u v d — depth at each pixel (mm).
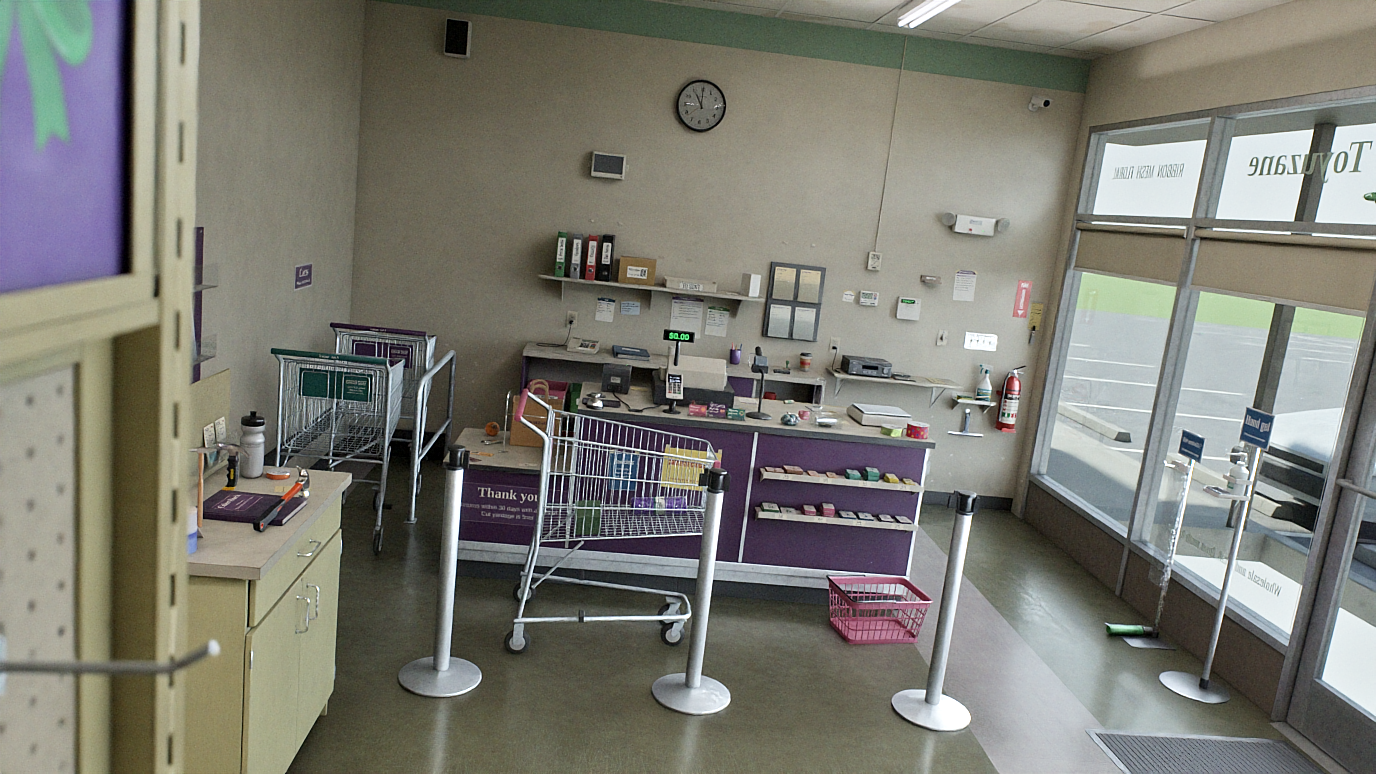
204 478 3170
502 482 4821
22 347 384
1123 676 4646
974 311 6968
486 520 4851
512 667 4057
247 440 3198
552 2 6374
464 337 6742
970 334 6993
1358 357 4076
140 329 525
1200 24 5367
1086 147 6650
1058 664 4696
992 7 5525
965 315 6969
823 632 4753
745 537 4966
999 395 7100
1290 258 4594
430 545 5290
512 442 5179
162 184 512
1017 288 6957
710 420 4824
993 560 6110
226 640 2591
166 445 545
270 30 4698
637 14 6426
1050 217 6880
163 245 518
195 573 2536
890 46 6581
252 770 2708
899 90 6640
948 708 4067
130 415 533
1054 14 5526
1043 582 5815
